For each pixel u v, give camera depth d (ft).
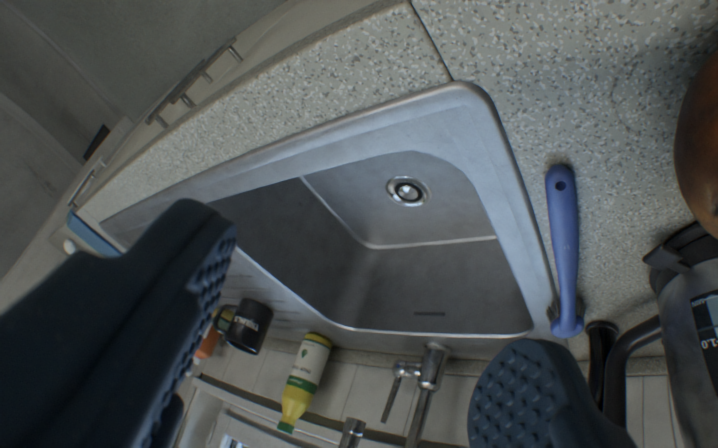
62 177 8.238
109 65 5.082
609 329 1.296
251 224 1.838
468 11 0.594
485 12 0.584
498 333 1.703
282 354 2.988
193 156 1.240
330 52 0.760
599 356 1.266
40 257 4.593
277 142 1.046
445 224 2.066
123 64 4.999
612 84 0.591
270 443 2.756
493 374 0.246
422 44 0.684
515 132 0.782
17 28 4.829
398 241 2.349
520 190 0.902
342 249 2.367
